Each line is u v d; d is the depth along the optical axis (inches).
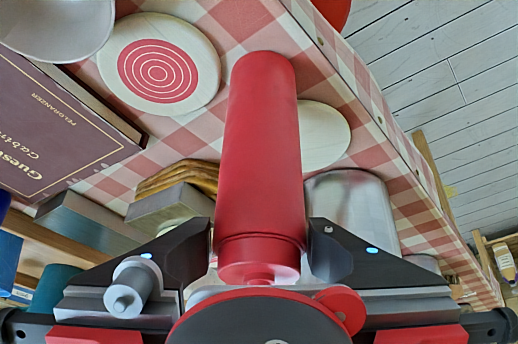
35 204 18.28
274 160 7.91
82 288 4.46
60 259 24.37
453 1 37.68
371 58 44.74
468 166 63.43
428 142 58.05
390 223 14.16
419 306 4.31
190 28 9.61
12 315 4.16
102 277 4.74
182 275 6.25
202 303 3.50
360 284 4.73
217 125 13.21
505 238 79.43
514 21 39.16
